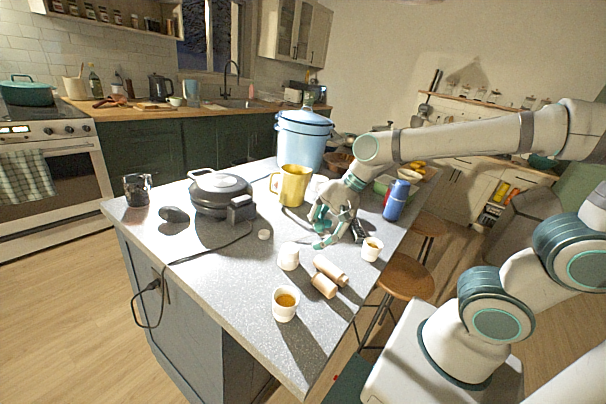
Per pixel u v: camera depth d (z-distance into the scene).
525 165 2.617
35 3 1.540
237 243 0.776
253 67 3.262
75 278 1.579
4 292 1.426
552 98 2.665
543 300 0.424
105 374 1.170
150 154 2.048
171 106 2.149
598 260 0.353
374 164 0.494
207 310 0.591
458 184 2.934
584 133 0.326
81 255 1.743
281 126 1.242
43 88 1.610
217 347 0.676
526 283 0.428
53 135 1.489
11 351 1.187
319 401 1.221
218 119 2.438
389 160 0.468
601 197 0.359
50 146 1.495
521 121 0.356
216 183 0.846
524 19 2.592
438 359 0.546
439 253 2.507
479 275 0.509
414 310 0.679
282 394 1.221
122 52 2.096
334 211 0.575
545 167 2.496
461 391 0.515
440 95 3.051
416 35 3.168
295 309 0.552
